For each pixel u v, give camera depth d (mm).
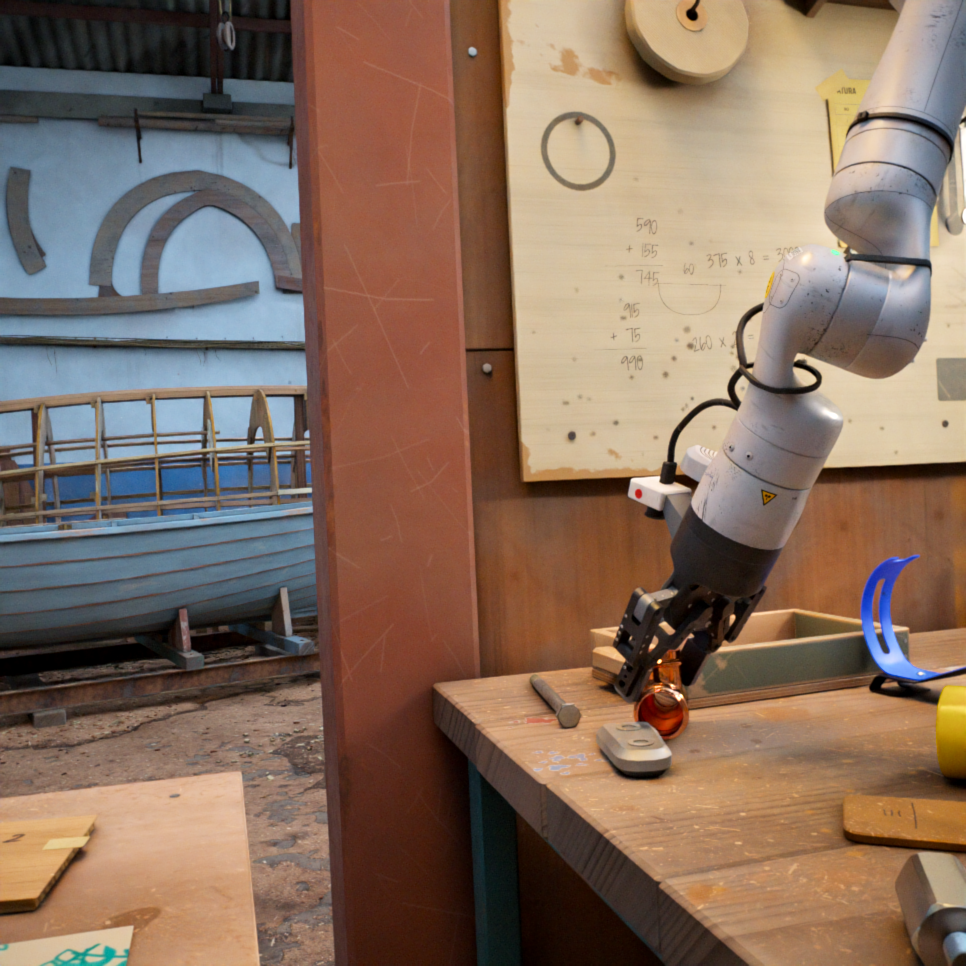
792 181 1174
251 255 10683
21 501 9871
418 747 1033
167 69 10432
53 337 10127
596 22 1108
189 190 10495
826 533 1206
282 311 10766
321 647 1130
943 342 1230
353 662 1016
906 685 903
